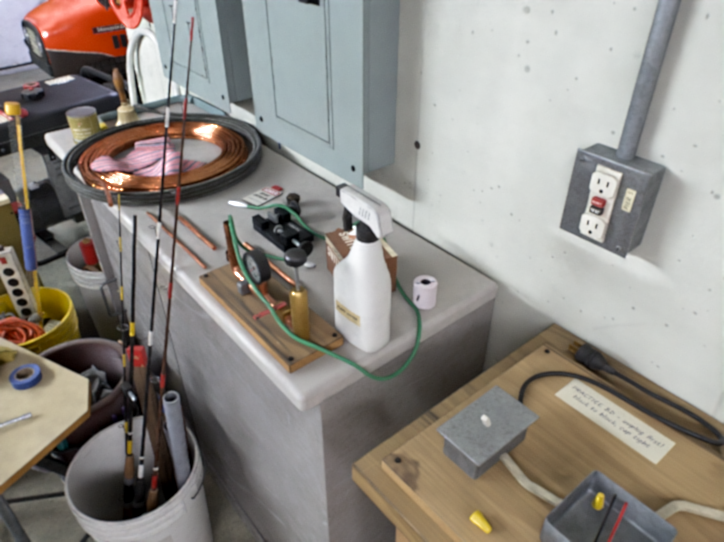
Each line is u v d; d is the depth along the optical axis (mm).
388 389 955
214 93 1441
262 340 881
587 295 903
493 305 1059
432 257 1087
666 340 824
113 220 1586
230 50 1358
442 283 1021
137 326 1904
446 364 1046
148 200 1237
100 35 3578
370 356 876
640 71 687
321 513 1060
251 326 903
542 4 779
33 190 2455
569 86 793
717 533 652
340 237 1005
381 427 999
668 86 693
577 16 748
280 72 1163
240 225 1183
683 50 665
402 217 1196
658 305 813
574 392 823
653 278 804
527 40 817
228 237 953
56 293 1936
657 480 707
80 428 1506
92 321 2361
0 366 1329
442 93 980
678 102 691
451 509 677
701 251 737
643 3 680
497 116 908
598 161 751
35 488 1739
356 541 1144
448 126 998
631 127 720
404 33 996
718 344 766
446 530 668
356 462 751
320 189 1309
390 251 969
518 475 704
